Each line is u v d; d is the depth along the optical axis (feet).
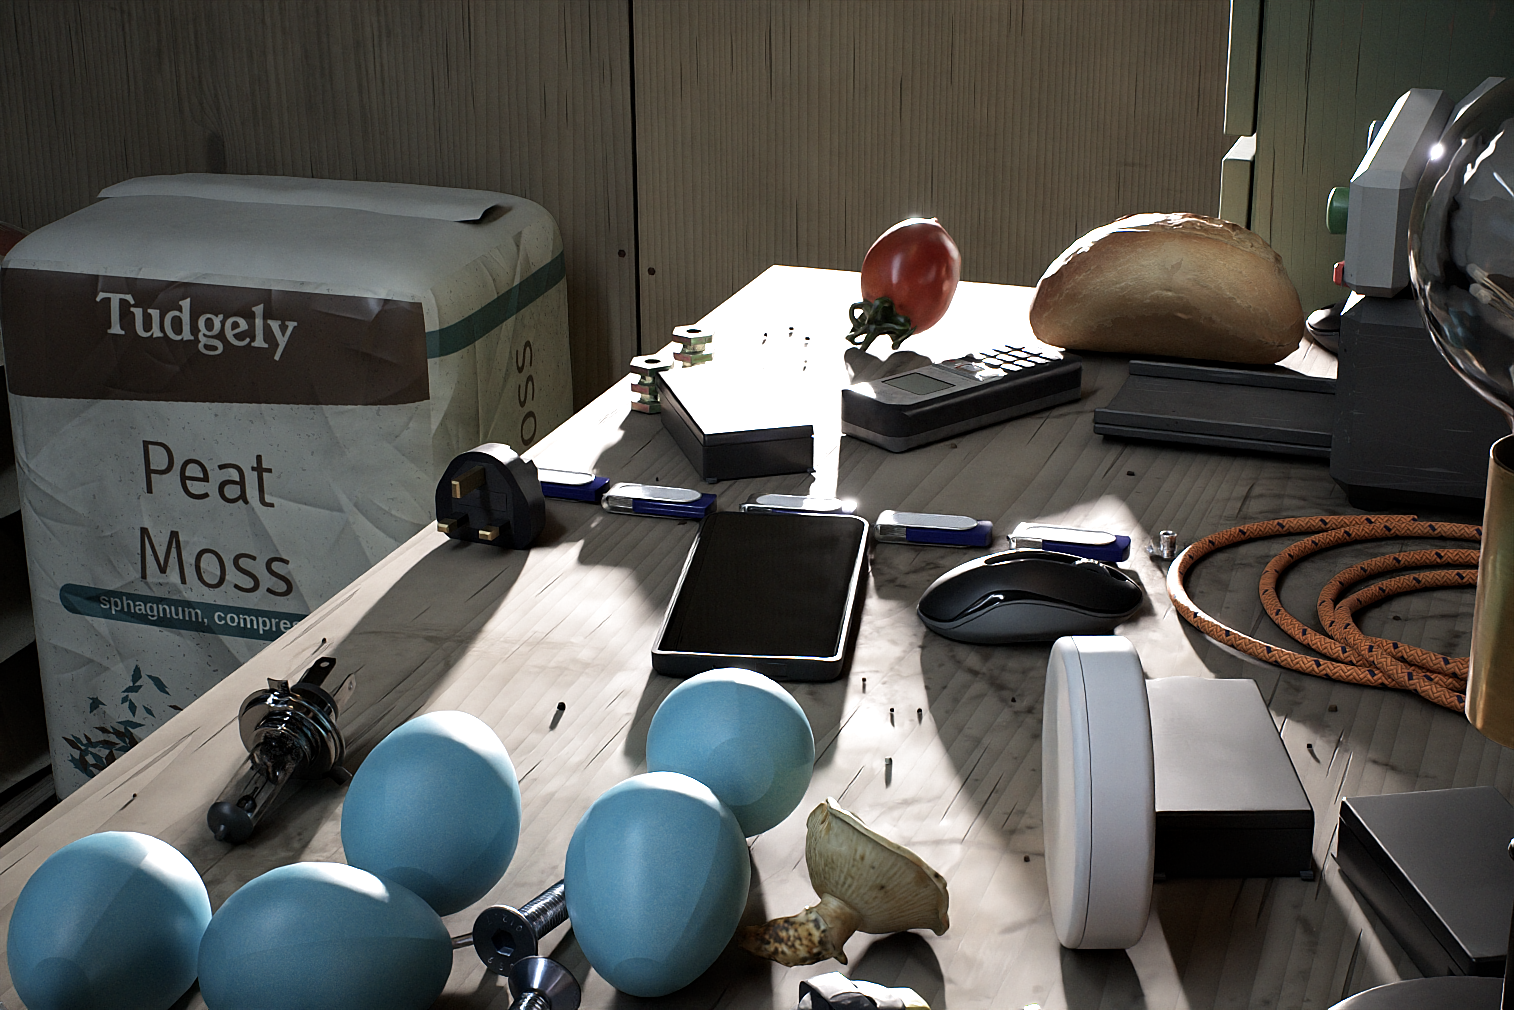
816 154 7.921
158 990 2.447
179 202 7.783
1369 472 3.833
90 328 7.418
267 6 8.419
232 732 3.181
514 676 3.335
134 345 7.387
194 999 2.586
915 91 7.740
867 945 2.677
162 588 7.626
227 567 7.529
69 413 7.534
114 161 8.835
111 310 7.380
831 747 3.127
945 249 4.682
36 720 8.688
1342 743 3.124
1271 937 2.685
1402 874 2.646
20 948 2.409
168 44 8.600
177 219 7.583
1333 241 5.006
